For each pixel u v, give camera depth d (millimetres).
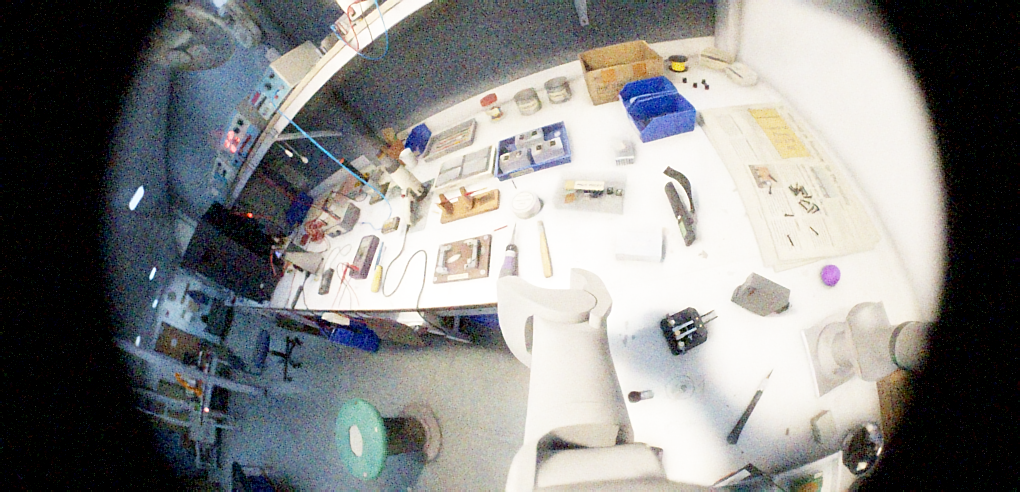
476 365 1318
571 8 689
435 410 1242
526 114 900
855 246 252
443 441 1120
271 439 1510
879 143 193
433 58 852
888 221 202
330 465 1189
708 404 292
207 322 3436
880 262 202
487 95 917
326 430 1384
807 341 246
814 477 115
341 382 1594
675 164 552
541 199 657
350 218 999
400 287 693
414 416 1221
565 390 125
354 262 807
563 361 149
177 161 944
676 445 278
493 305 570
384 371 1510
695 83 651
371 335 1600
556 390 128
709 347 340
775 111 487
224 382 1445
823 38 242
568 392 123
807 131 412
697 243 440
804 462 146
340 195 1207
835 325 217
